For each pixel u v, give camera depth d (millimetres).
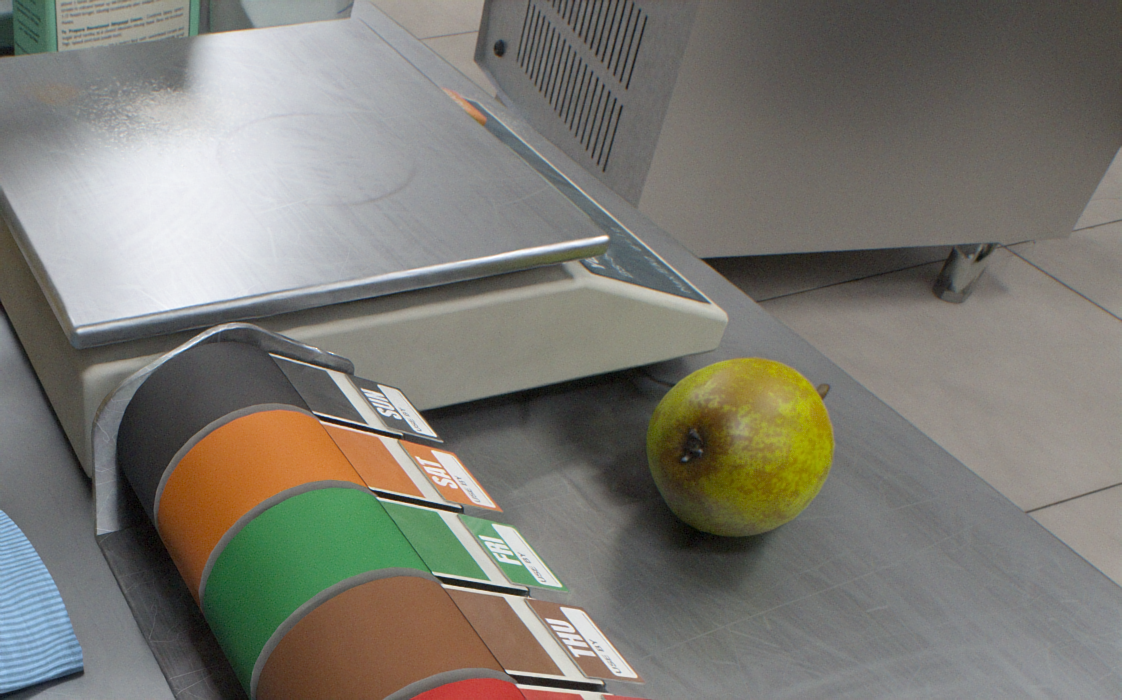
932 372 2098
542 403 489
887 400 2039
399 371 449
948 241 2117
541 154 633
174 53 532
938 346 2152
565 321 461
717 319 488
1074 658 404
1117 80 1949
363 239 431
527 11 2524
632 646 401
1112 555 1798
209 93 506
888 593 422
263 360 386
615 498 451
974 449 1958
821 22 1811
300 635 314
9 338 507
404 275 419
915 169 2008
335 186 457
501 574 348
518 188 460
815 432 399
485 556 353
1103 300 2272
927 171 2014
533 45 2330
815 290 2264
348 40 547
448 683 293
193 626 397
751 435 393
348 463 357
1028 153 2018
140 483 384
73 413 430
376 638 303
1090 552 1801
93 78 512
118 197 446
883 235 2089
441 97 511
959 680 396
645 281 478
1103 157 2045
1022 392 2067
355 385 406
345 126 490
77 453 439
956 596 422
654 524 442
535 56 2535
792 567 429
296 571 323
